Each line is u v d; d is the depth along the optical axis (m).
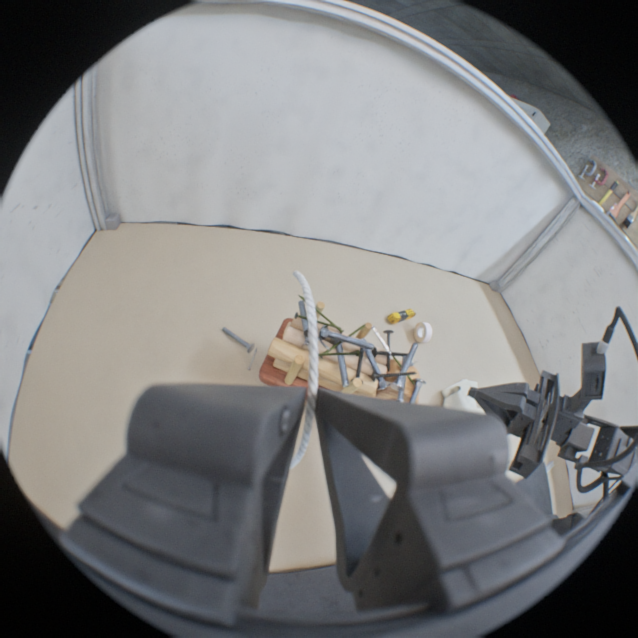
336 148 0.505
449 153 0.514
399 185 0.608
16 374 0.209
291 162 0.535
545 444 0.156
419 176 0.581
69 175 0.296
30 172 0.161
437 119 0.436
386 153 0.532
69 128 0.215
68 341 0.323
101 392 0.313
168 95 0.308
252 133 0.451
